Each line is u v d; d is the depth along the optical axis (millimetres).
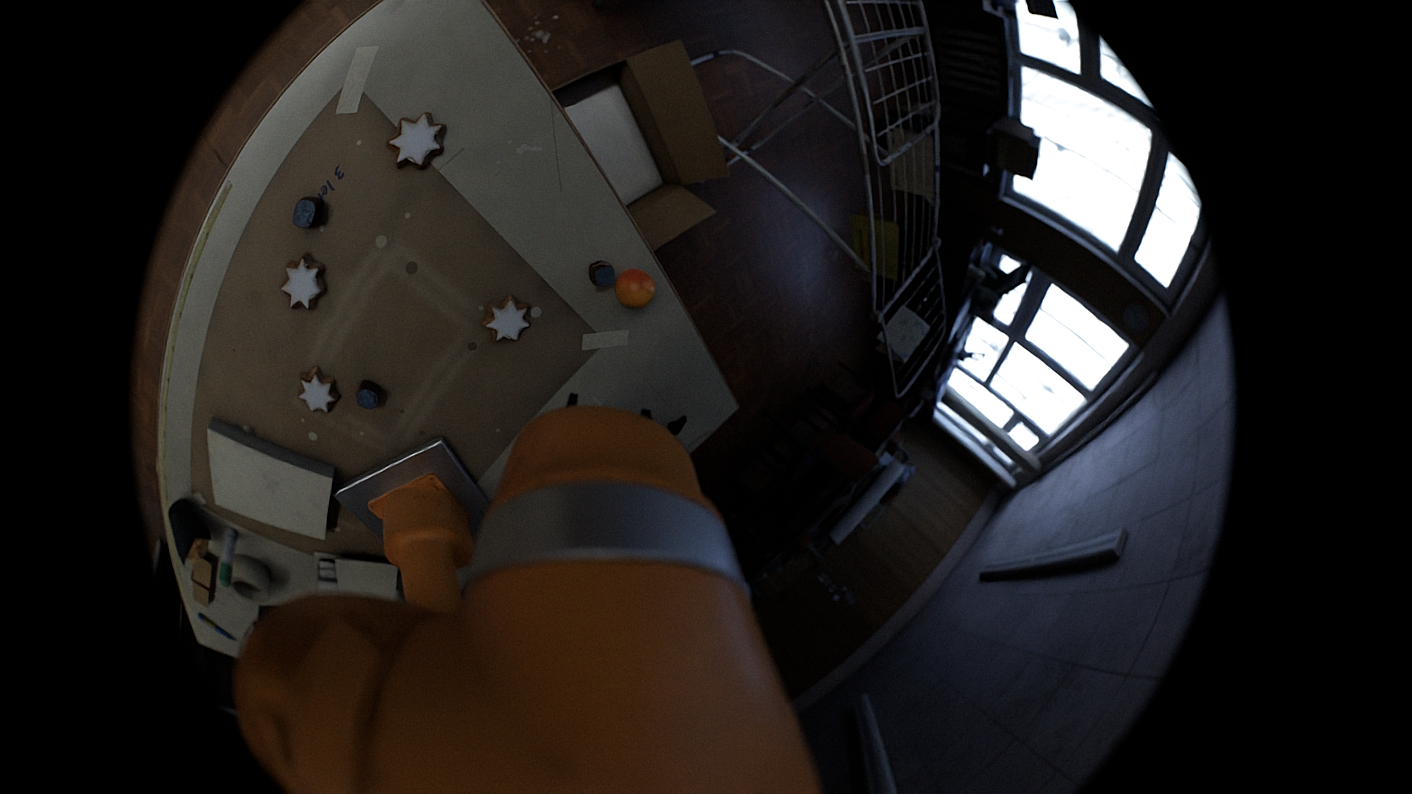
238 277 102
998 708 816
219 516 131
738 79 893
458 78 159
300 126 80
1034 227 1426
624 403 547
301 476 230
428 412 345
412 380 311
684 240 1271
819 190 1491
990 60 705
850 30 265
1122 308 933
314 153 110
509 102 205
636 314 458
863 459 2135
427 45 115
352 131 126
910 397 3411
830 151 1353
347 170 146
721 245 1389
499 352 368
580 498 67
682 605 52
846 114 1232
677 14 613
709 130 679
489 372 373
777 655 4315
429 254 253
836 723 2501
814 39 849
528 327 366
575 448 98
